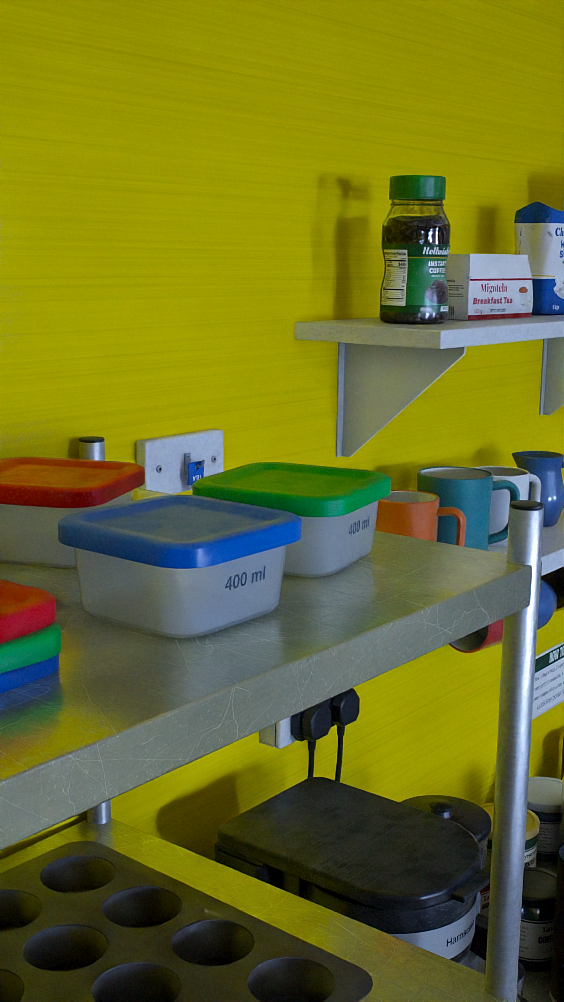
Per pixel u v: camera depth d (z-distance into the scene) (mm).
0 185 1066
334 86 1416
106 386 1197
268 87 1326
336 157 1437
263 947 963
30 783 525
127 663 659
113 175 1167
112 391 1204
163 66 1199
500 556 905
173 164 1228
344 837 1259
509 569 867
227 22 1261
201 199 1267
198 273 1278
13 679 618
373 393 1481
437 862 1210
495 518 1603
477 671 1897
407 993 956
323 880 1187
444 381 1700
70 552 899
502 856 930
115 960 943
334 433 1510
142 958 946
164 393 1263
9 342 1097
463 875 1188
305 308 1430
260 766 1483
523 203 1809
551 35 1806
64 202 1124
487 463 1831
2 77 1052
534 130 1805
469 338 1344
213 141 1269
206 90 1251
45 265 1117
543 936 1617
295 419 1444
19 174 1080
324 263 1447
